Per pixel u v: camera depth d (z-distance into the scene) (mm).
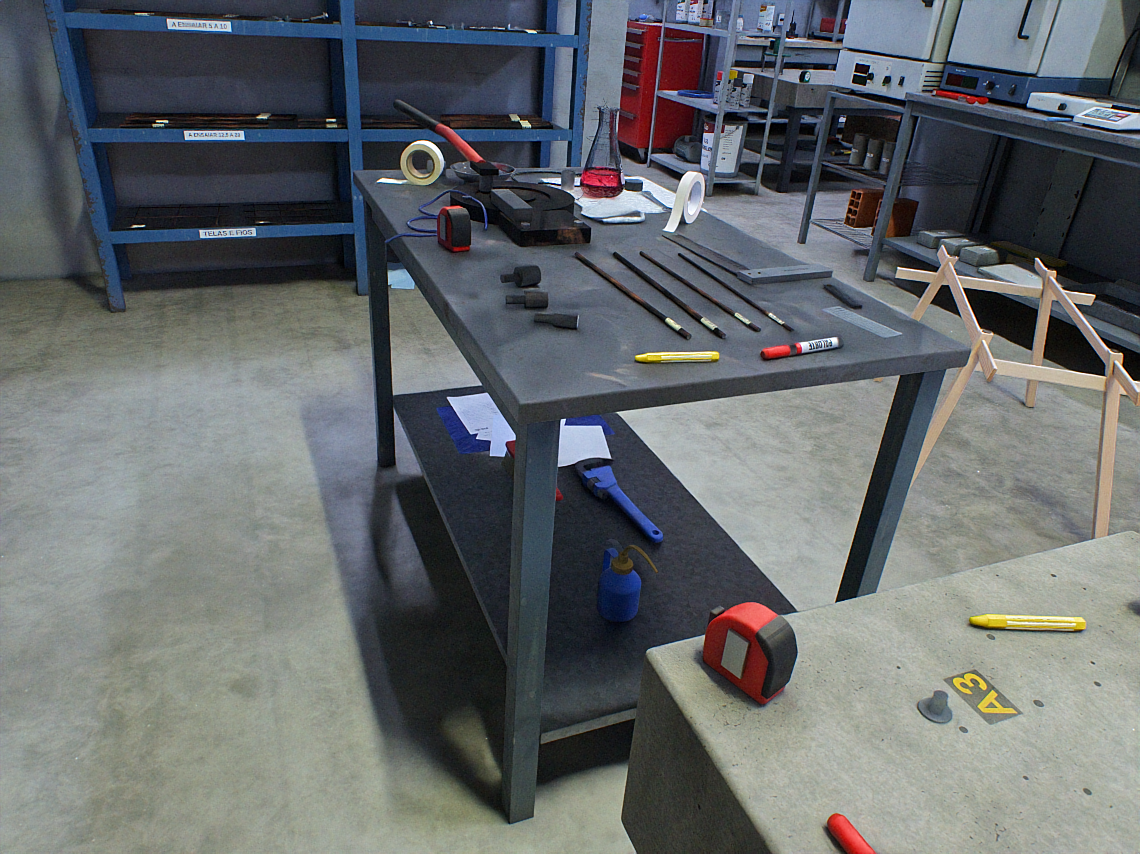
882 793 636
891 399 2904
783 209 5328
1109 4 3271
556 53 3734
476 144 3795
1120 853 604
